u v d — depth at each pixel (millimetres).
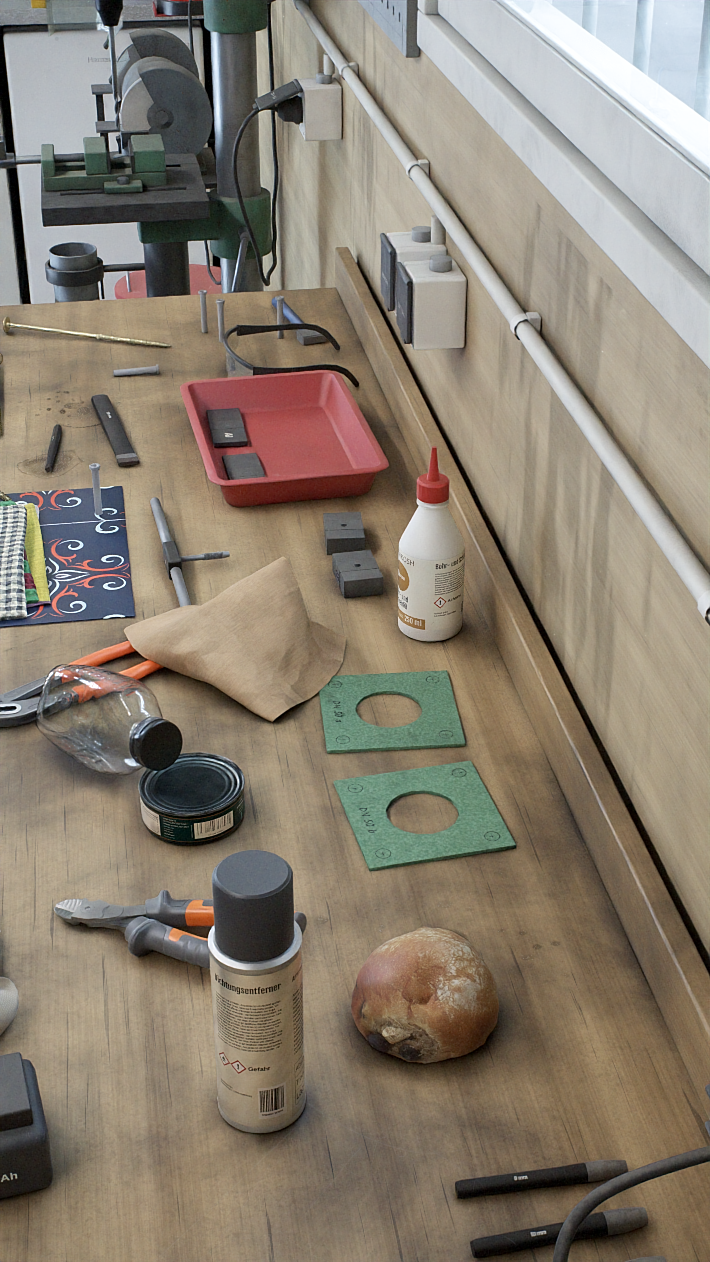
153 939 1228
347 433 2004
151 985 1213
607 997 1202
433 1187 1056
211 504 1876
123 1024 1179
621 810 1291
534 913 1280
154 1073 1139
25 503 1875
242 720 1506
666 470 1174
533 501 1551
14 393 2147
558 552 1479
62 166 2752
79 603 1683
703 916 1174
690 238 1092
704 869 1164
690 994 1119
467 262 1742
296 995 1051
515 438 1600
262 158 3655
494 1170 1067
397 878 1316
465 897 1296
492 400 1681
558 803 1399
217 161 2762
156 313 2396
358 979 1166
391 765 1446
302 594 1701
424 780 1422
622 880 1254
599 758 1350
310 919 1274
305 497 1875
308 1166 1070
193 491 1904
